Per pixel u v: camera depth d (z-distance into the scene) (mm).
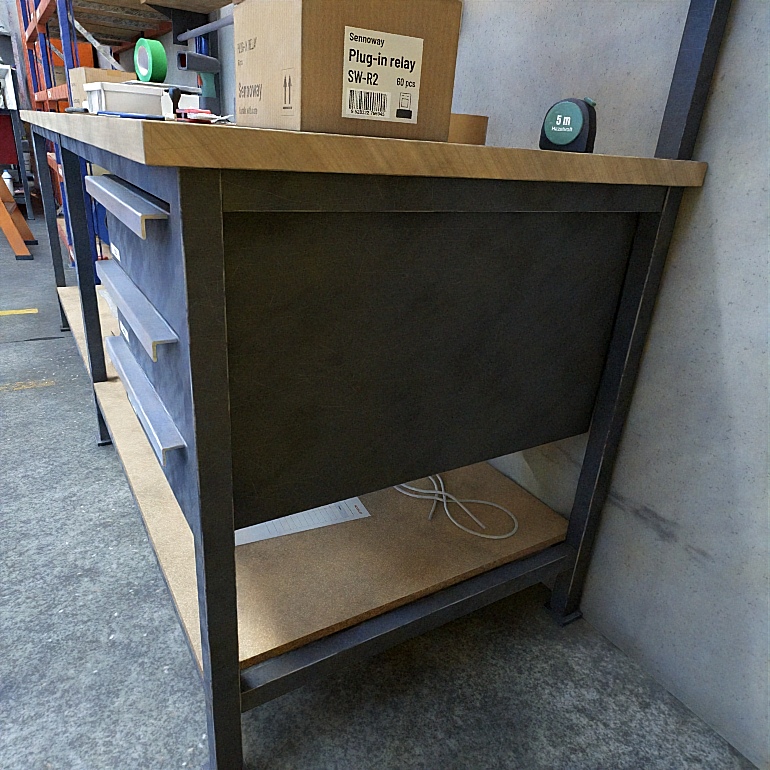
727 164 856
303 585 984
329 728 966
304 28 621
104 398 1585
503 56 1190
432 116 725
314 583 991
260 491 746
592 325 974
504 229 797
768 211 819
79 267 1544
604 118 1015
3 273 3491
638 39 942
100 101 1339
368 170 593
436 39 691
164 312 668
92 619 1141
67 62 2423
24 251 3822
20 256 3818
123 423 1463
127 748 913
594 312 964
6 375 2158
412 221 715
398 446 844
